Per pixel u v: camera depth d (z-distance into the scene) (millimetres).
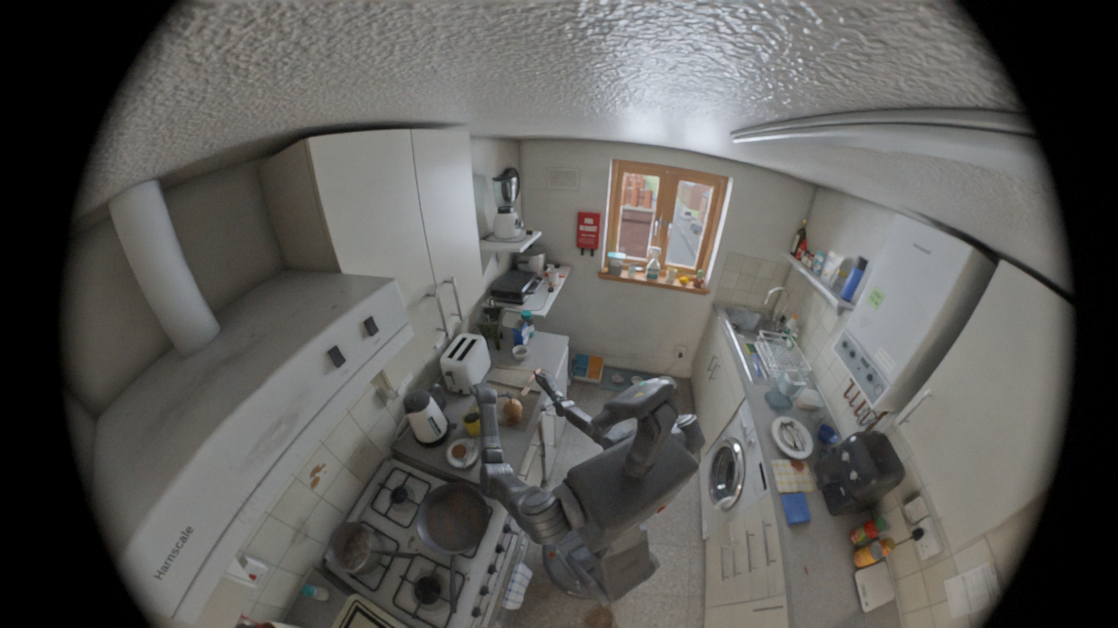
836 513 662
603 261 2286
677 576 1226
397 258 619
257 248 413
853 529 606
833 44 74
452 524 785
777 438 1028
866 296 763
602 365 2729
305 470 584
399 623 478
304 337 279
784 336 1671
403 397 1021
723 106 328
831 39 71
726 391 1658
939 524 300
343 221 434
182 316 192
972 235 253
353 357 353
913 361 508
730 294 2057
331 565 582
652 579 1228
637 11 116
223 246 322
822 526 674
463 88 321
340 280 423
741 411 1379
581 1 110
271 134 239
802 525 703
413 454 988
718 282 2036
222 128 126
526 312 1594
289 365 243
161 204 123
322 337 292
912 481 497
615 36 162
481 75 270
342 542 623
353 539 659
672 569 1267
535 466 1402
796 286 1684
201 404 157
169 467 86
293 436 245
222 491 134
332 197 392
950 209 224
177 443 108
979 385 235
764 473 1009
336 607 446
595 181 1838
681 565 1280
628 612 1075
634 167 1814
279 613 330
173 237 160
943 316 393
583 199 1936
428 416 965
